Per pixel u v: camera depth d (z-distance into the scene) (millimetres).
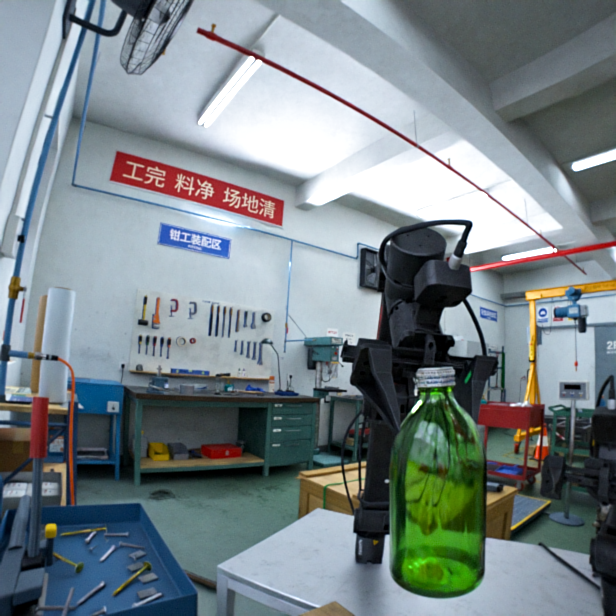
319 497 1562
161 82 3051
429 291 340
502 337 8491
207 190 4382
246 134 3943
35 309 3196
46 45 872
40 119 1003
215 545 2088
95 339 3529
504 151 3009
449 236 6630
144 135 3927
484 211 5407
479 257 7662
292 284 5016
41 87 942
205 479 3436
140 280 3860
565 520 2390
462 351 6676
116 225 3739
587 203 4505
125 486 2909
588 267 7036
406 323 390
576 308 4837
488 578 585
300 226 5179
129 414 3580
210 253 4361
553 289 5247
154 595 502
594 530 2226
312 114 3539
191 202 4252
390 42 2003
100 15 1512
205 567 1803
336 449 5202
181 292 4123
